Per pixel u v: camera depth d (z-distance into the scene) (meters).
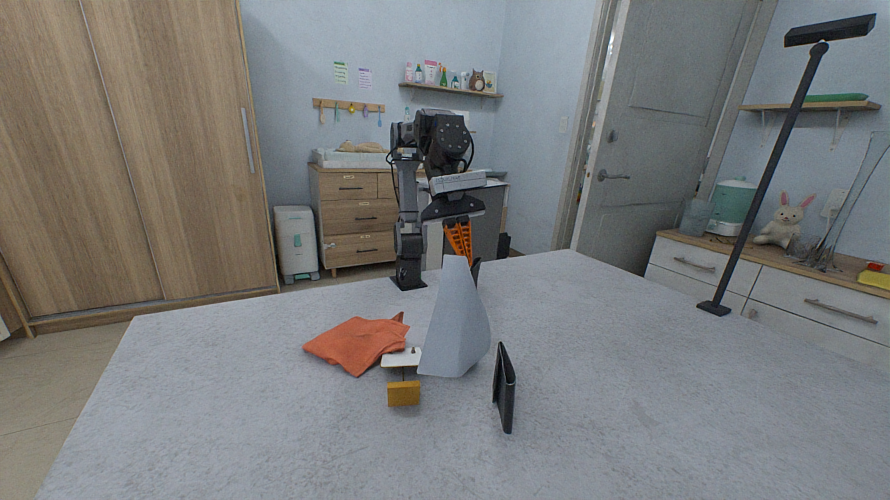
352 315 0.789
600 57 2.328
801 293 1.212
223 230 2.007
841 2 1.349
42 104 1.521
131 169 1.717
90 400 0.512
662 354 0.713
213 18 1.663
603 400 0.575
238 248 2.080
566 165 2.628
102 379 0.553
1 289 1.628
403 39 2.706
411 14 2.670
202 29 1.658
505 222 3.344
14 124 1.503
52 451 1.188
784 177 1.562
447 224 0.579
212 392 0.541
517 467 0.448
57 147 1.589
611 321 0.833
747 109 1.525
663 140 1.583
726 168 1.750
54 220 1.672
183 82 1.694
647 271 1.696
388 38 2.652
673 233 1.596
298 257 2.550
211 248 2.011
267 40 2.304
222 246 2.035
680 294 1.012
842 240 1.431
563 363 0.664
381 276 2.776
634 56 1.309
